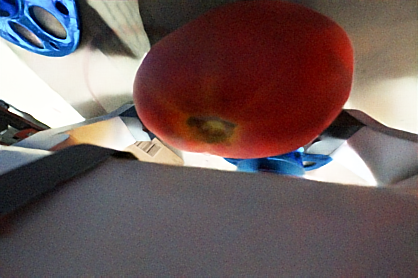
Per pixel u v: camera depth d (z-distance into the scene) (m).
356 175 0.116
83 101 0.128
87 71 0.096
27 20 0.071
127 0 0.058
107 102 0.120
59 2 0.063
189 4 0.054
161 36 0.066
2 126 2.277
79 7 0.065
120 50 0.078
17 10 0.066
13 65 0.111
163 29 0.063
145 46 0.072
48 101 0.144
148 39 0.069
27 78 0.121
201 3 0.053
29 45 0.086
